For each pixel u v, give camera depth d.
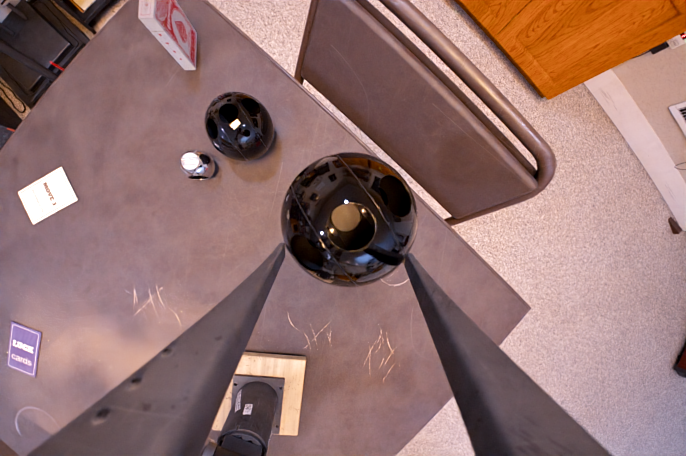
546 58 0.891
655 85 0.898
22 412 0.311
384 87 0.322
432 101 0.298
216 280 0.325
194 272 0.322
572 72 0.863
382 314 0.346
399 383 0.354
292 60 0.998
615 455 1.272
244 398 0.285
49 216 0.302
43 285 0.306
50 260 0.305
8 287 0.301
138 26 0.298
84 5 0.850
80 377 0.316
